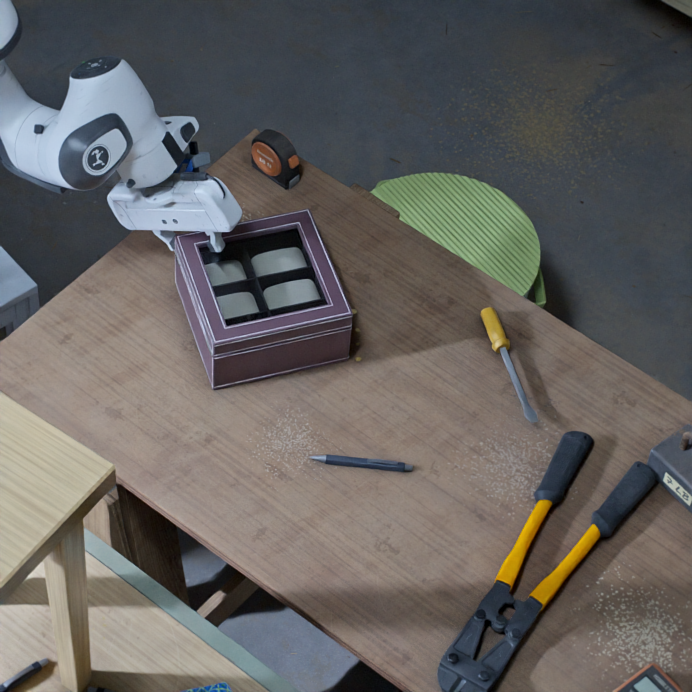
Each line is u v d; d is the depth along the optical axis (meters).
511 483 2.677
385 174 4.012
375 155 4.043
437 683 2.487
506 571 2.565
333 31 4.259
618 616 2.560
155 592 2.491
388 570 2.584
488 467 2.692
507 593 2.553
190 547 3.451
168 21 4.252
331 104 4.125
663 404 2.772
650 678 2.472
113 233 3.880
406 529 2.624
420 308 2.855
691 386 3.723
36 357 2.766
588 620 2.554
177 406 2.727
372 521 2.629
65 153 2.564
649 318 3.818
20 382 2.738
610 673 2.509
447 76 4.193
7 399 2.102
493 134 4.097
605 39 4.288
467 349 2.814
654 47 4.280
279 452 2.689
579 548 2.595
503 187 4.007
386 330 2.827
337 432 2.714
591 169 4.050
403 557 2.598
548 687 2.492
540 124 4.121
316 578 2.571
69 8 4.260
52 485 2.039
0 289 2.920
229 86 4.142
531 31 4.291
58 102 4.088
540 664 2.511
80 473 2.050
